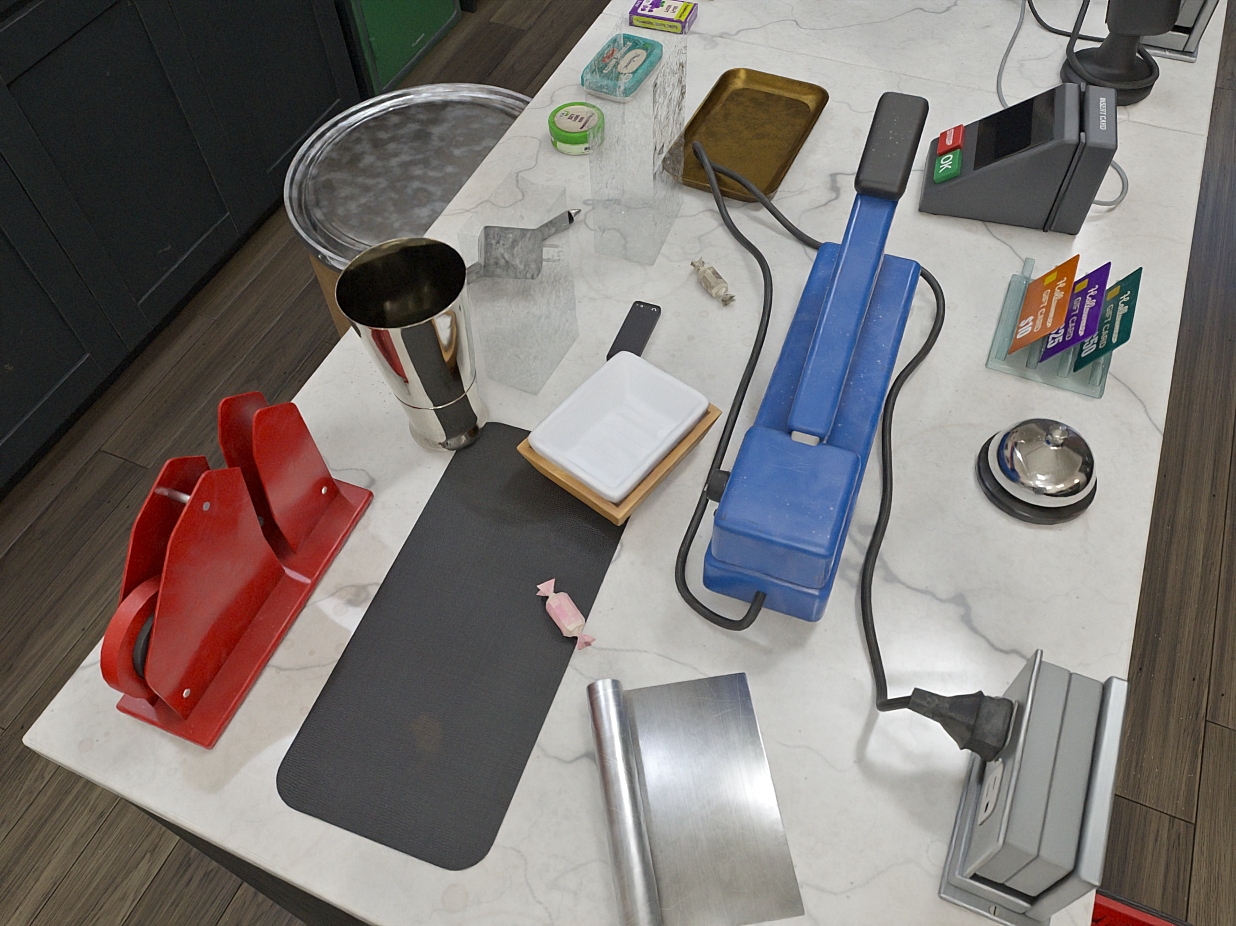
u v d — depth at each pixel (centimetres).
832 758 60.8
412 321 72.9
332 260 129.2
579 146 96.0
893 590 67.5
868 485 72.6
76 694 65.4
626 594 68.1
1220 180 228.7
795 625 66.2
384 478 74.8
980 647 64.8
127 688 57.6
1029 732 52.1
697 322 83.0
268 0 204.9
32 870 148.0
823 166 94.4
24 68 158.8
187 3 184.8
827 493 60.4
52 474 191.8
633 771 59.0
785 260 87.0
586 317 83.9
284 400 200.6
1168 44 102.0
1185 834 144.4
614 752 59.2
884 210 64.8
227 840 59.4
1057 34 105.8
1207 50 103.0
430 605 68.0
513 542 70.7
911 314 82.6
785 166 93.3
